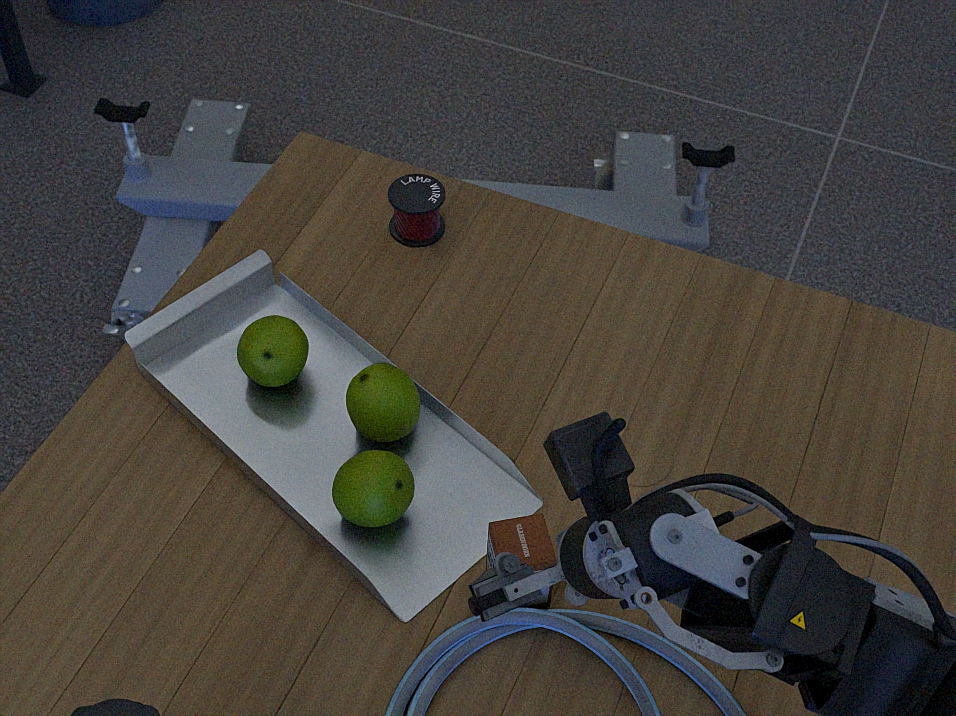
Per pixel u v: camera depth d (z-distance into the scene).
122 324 2.252
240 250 1.253
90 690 0.936
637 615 0.990
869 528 1.051
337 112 2.761
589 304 1.216
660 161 2.448
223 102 2.534
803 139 2.742
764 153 2.706
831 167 2.681
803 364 1.171
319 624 0.978
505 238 1.274
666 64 2.912
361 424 1.062
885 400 1.145
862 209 2.594
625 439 1.107
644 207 2.285
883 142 2.742
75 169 2.612
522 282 1.233
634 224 2.254
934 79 2.902
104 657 0.954
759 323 1.205
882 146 2.733
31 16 2.974
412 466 1.080
